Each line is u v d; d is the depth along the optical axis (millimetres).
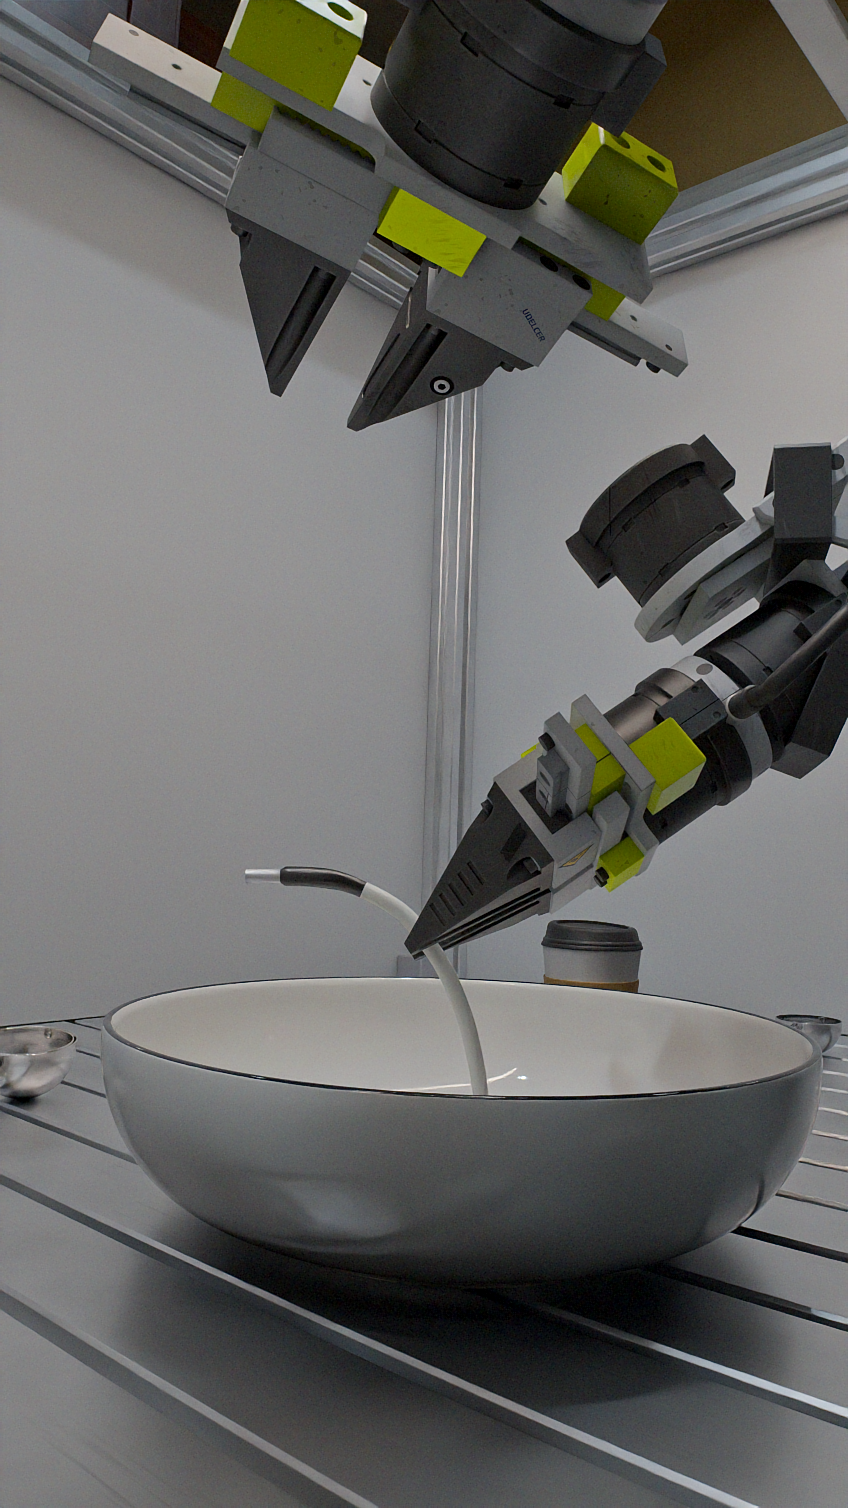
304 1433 267
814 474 408
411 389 360
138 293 956
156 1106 352
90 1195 444
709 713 400
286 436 1090
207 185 1002
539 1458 259
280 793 1066
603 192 320
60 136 898
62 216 898
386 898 418
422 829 1231
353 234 309
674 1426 275
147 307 963
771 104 1776
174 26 1265
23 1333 315
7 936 840
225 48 269
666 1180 322
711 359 1085
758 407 1045
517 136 278
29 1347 306
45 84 871
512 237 297
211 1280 371
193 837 983
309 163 292
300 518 1101
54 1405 275
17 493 860
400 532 1220
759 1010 988
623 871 407
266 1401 282
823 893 960
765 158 1751
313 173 294
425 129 281
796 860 979
